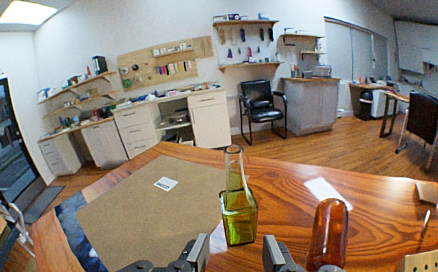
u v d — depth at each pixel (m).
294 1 1.830
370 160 1.395
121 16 1.761
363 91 2.317
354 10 1.788
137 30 1.899
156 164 0.643
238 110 2.581
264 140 2.376
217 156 0.639
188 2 1.800
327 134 2.205
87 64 1.988
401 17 1.242
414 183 0.235
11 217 0.991
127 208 0.419
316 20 1.970
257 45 2.141
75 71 1.994
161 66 2.159
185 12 1.866
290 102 2.352
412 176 0.881
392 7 1.145
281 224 0.310
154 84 2.260
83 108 2.275
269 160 0.552
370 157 1.442
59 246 0.278
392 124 1.679
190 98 1.876
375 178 0.336
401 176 0.979
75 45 1.809
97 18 1.697
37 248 0.246
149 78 2.213
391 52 2.135
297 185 0.410
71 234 0.324
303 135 2.316
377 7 1.604
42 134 2.022
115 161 2.170
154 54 2.007
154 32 1.948
